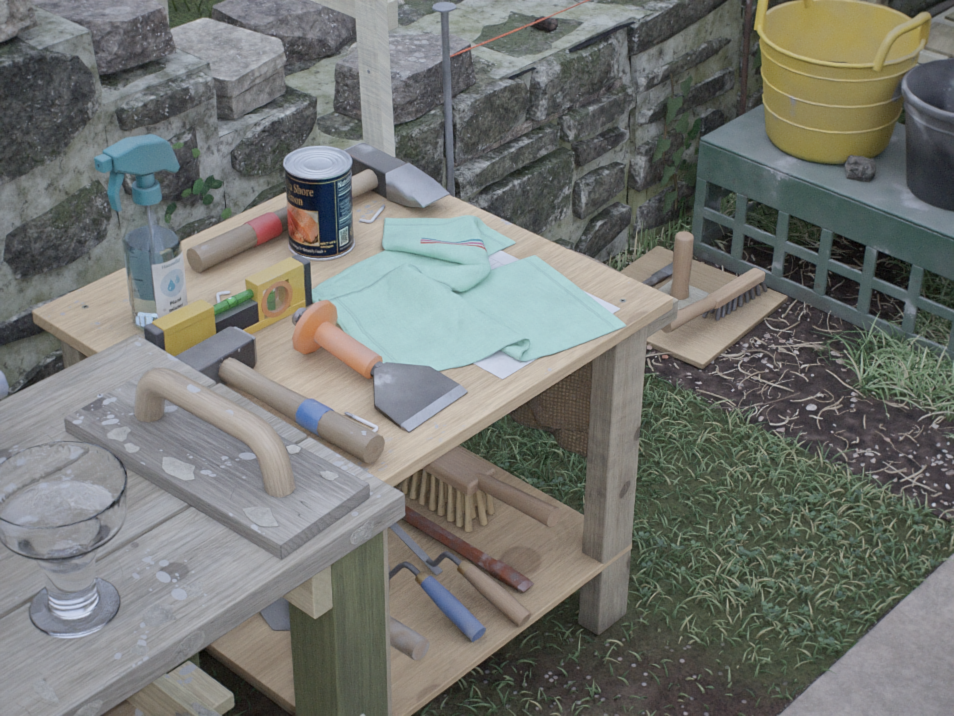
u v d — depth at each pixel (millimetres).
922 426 2818
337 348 1996
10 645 1376
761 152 3086
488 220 2309
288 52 2843
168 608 1412
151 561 1461
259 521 1479
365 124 2556
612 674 2345
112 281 2174
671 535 2574
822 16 3140
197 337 2015
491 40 2725
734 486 2688
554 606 2277
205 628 1402
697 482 2693
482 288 2161
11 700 1326
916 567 2534
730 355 2981
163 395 1554
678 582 2502
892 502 2652
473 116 2768
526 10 3063
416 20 3019
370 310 2100
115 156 1928
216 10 2850
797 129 3017
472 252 2189
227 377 1962
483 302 2134
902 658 2375
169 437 1578
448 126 2702
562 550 2354
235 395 1661
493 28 2994
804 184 3013
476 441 2772
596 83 2990
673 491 2665
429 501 2416
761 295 3121
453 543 2341
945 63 2971
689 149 3298
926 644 2398
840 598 2464
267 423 1503
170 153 1985
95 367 1698
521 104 2855
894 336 3014
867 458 2746
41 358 2308
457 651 2191
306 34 2849
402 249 2225
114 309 2121
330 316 2025
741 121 3187
